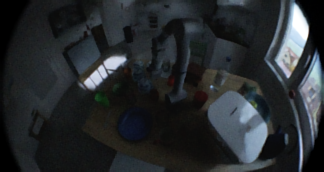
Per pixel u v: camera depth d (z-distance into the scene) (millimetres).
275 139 250
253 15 695
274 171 190
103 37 4486
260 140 219
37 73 877
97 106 622
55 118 1285
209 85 711
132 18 3804
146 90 645
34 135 674
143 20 3943
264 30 582
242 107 325
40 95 1028
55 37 1055
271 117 472
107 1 1973
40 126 967
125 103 634
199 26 223
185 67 346
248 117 292
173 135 464
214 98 630
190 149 434
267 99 577
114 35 3023
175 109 572
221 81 572
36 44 638
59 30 1037
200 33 239
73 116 1353
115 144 458
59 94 1590
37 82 913
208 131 326
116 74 2034
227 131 272
